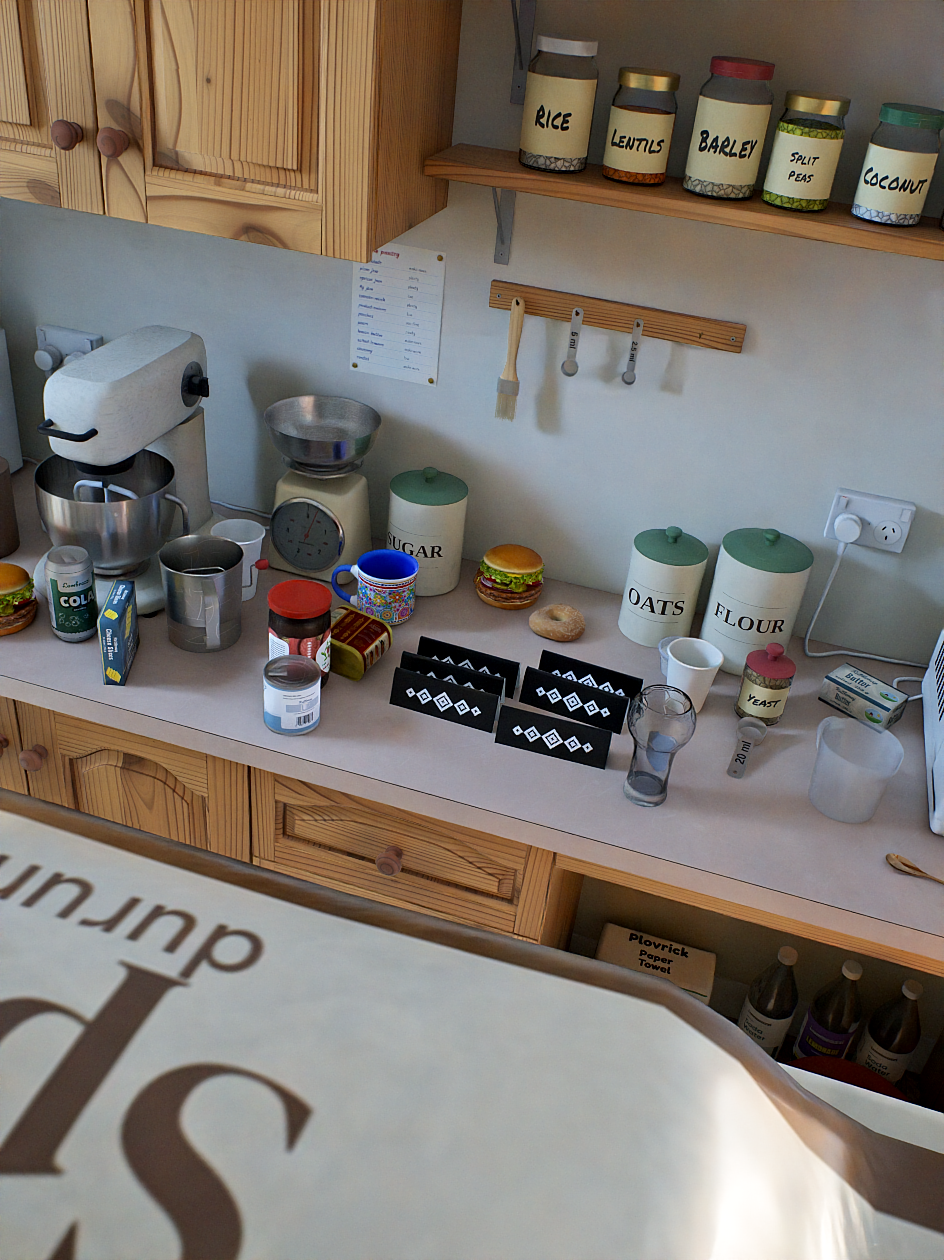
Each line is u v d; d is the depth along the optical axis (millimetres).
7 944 82
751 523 1756
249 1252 65
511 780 1460
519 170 1465
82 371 1571
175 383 1676
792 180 1388
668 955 2120
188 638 1619
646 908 2228
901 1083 2197
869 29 1385
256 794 1547
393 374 1805
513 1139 73
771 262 1554
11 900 86
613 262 1617
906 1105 115
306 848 1578
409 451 1868
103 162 1433
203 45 1322
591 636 1769
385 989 83
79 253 1862
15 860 90
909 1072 2220
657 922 2238
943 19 1358
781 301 1576
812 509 1715
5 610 1601
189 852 97
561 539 1868
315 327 1805
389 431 1860
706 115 1384
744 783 1500
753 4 1408
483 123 1573
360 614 1637
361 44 1270
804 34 1408
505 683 1607
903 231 1374
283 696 1458
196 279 1824
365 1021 80
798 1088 91
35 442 2088
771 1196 79
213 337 1868
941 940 1305
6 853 91
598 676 1608
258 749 1474
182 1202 67
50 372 1944
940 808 1404
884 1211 87
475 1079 77
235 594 1613
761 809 1459
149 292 1861
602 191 1428
